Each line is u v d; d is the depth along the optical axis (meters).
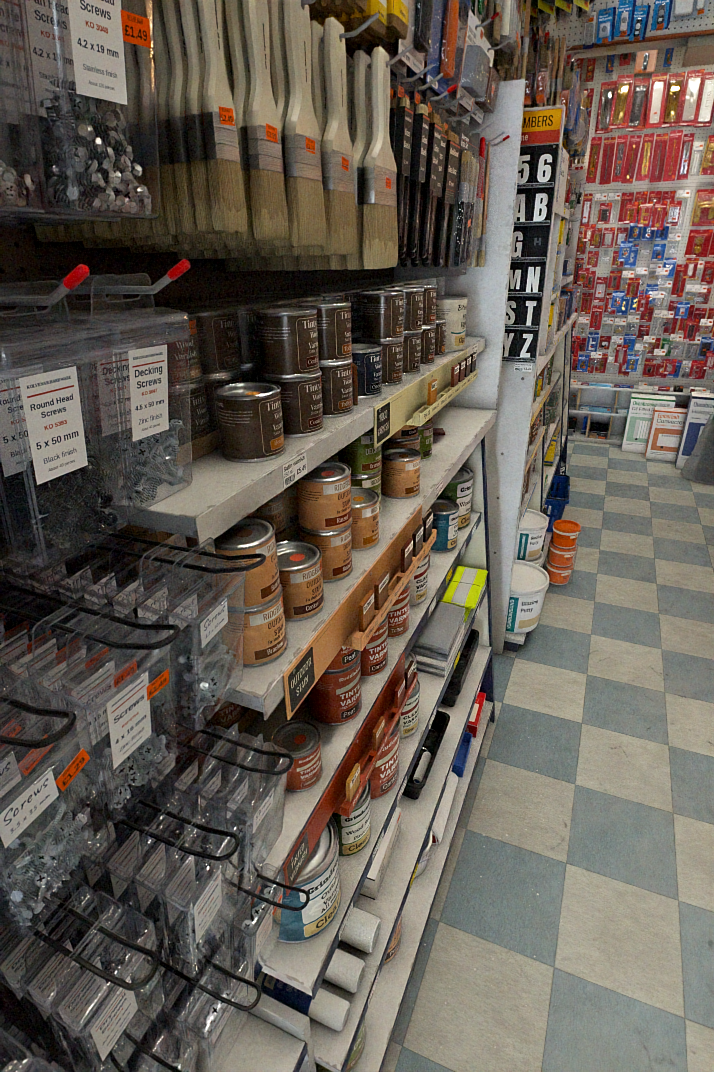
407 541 0.913
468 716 1.699
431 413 1.067
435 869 1.528
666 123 4.093
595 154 4.261
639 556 3.260
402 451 1.084
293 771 0.852
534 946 1.436
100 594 0.482
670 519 3.694
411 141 0.879
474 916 1.508
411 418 1.054
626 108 4.079
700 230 4.298
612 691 2.272
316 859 0.884
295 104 0.577
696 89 3.875
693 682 2.305
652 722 2.116
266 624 0.618
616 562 3.204
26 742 0.261
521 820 1.765
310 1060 0.948
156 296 0.786
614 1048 1.237
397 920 1.188
